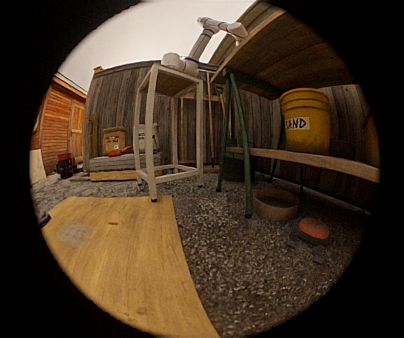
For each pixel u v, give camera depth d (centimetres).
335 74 15.1
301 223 30.2
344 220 20.9
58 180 65.0
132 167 96.8
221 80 62.5
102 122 118.3
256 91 72.4
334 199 42.6
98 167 84.7
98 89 101.3
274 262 20.9
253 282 16.3
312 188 68.0
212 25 39.3
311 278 9.4
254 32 18.9
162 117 146.8
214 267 23.0
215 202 62.2
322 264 11.2
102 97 108.5
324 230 20.7
